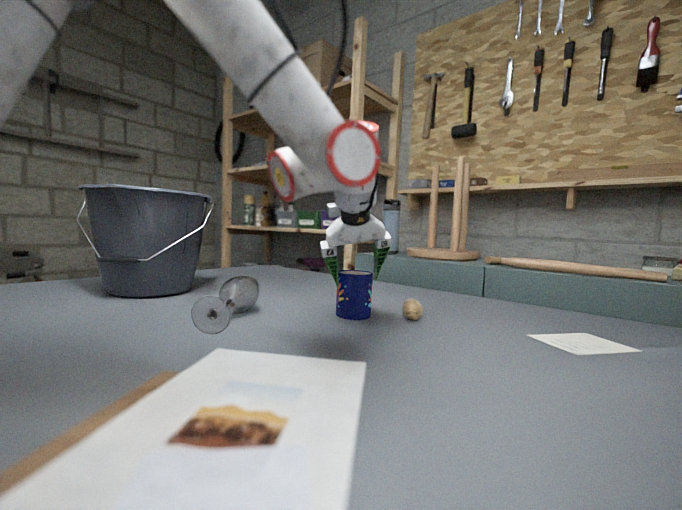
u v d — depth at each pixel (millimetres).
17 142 2058
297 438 317
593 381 483
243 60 360
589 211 1352
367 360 517
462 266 1228
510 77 1477
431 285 1305
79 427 325
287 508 238
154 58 2587
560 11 1371
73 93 2238
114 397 384
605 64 1297
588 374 507
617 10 1275
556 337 682
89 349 520
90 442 302
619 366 546
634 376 510
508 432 348
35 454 288
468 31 1604
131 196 793
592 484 283
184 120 2790
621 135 1272
